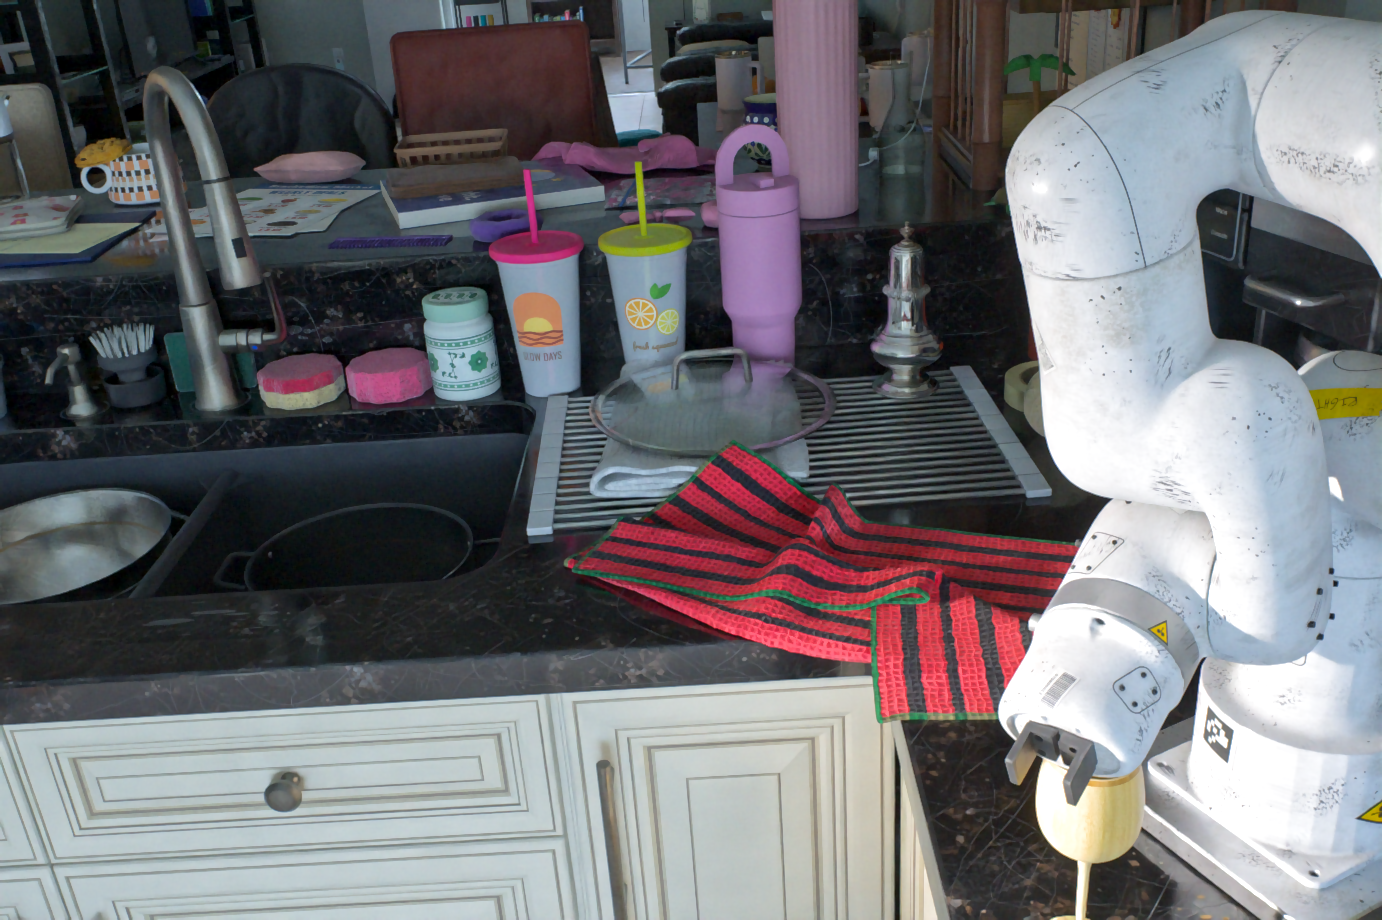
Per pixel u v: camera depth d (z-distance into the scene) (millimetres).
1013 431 1349
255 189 1907
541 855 1134
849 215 1576
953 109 1845
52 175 2526
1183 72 558
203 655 1050
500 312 1592
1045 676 635
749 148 1821
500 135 1972
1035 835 802
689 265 1539
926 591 1025
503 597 1104
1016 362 1525
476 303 1485
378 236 1609
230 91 2445
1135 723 612
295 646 1054
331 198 1825
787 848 1139
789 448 1293
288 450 1532
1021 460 1266
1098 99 560
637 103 8752
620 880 1091
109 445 1530
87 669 1042
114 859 1131
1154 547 655
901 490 1228
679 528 1190
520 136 2512
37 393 1630
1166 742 847
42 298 1547
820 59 1486
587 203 1714
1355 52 509
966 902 755
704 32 7144
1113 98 557
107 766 1097
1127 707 614
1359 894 718
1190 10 1837
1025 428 1354
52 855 1127
